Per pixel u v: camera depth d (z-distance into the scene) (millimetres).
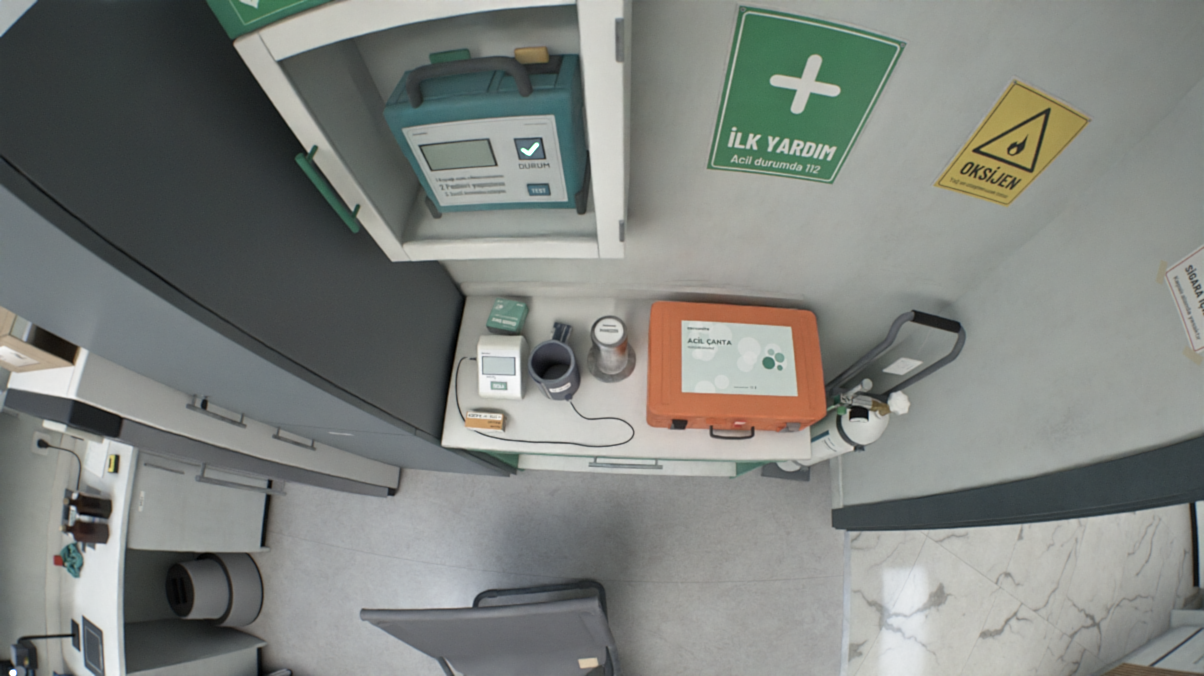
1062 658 1489
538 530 1750
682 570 1710
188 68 235
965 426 1000
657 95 565
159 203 255
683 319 976
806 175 694
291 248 478
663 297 1129
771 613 1652
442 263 1011
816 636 1617
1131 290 480
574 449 1018
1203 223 304
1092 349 586
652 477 1829
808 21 416
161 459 1048
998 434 868
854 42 432
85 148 154
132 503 893
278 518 1705
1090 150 465
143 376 564
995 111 470
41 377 400
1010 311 829
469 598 1649
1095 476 552
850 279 1014
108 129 172
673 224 868
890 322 1215
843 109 545
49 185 130
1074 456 624
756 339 965
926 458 1172
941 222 757
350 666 1512
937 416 1131
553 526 1757
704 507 1792
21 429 630
